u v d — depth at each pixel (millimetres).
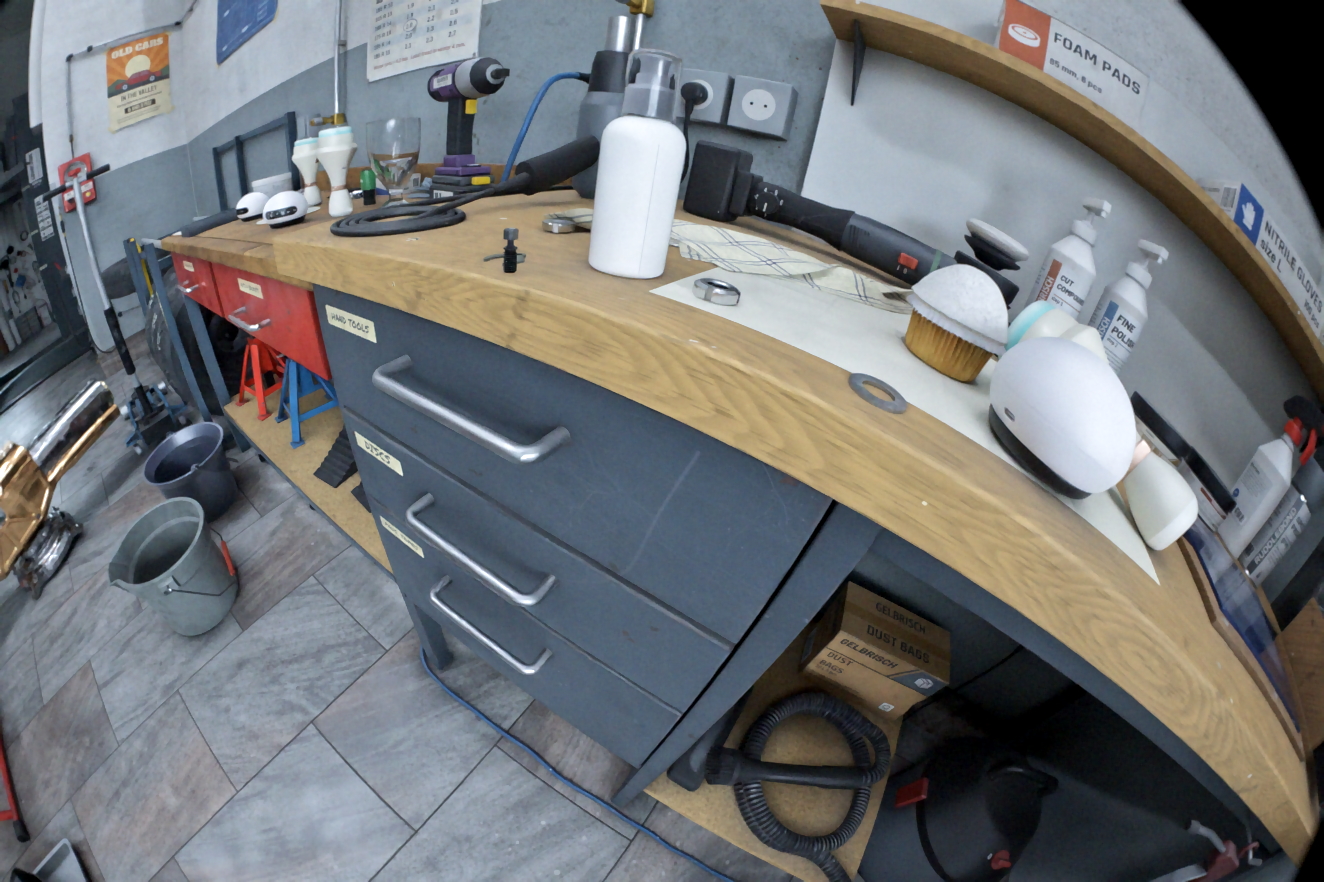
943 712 878
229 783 700
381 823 728
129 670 794
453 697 933
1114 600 110
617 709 488
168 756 691
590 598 380
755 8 354
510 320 230
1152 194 161
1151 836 230
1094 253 282
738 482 229
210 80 1001
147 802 598
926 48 234
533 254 261
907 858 571
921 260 365
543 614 451
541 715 938
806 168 497
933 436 159
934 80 288
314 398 1310
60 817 456
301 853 646
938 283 196
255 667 899
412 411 376
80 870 383
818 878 578
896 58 296
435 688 950
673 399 203
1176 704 91
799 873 587
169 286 1093
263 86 901
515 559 417
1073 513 141
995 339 184
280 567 1107
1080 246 234
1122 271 262
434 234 298
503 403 301
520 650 550
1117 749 425
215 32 778
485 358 285
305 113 908
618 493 287
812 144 467
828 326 232
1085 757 506
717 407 192
